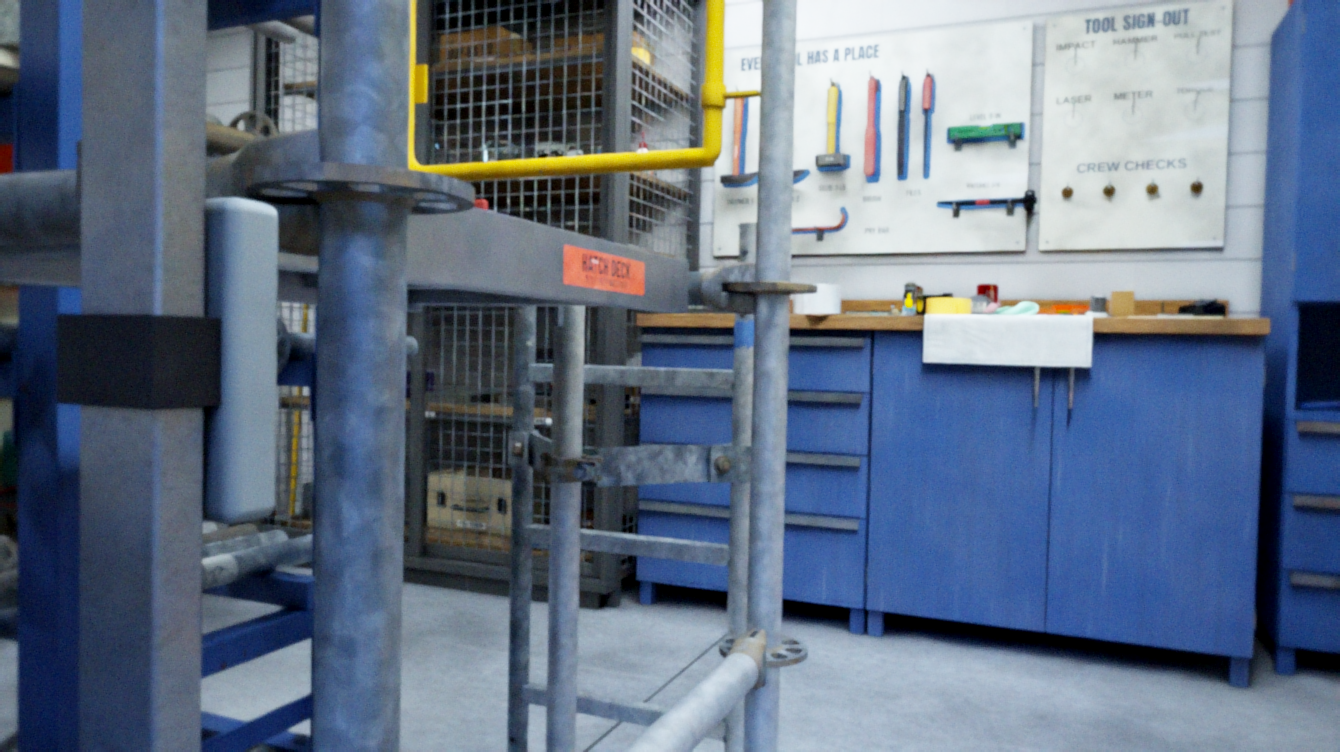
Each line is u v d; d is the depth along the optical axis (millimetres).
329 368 512
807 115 3289
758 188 1268
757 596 1269
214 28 1790
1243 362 2290
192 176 408
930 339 2531
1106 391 2409
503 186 3326
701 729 1005
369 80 506
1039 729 2035
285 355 1611
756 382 1268
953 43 3095
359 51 505
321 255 516
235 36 4350
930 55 3124
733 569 1589
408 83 528
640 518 2927
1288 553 2395
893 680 2319
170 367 396
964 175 3089
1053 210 2986
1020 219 3024
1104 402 2411
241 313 422
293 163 471
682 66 3490
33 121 1167
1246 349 2287
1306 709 2188
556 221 3709
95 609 413
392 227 518
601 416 2878
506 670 2327
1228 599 2311
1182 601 2350
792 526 2738
